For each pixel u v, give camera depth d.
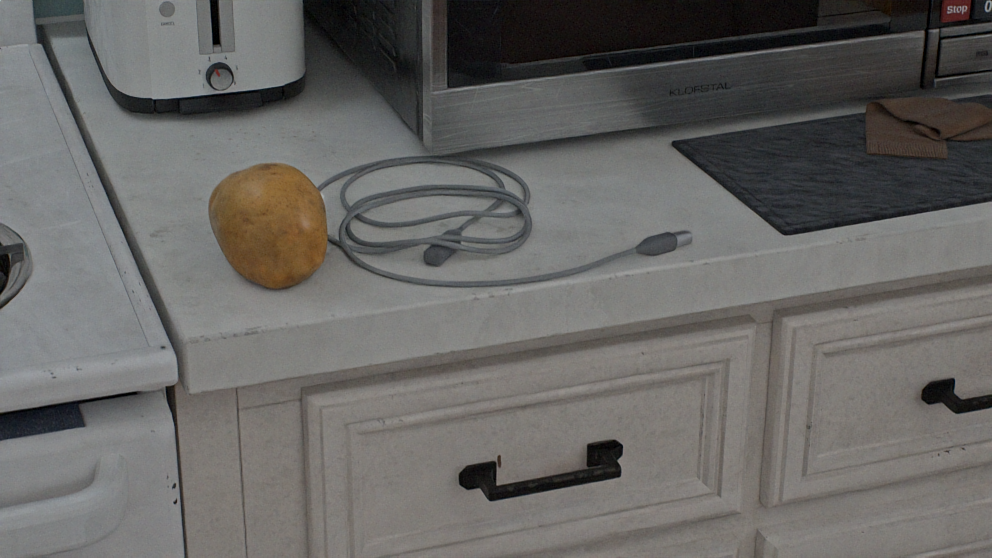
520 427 1.342
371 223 1.340
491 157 1.452
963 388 1.463
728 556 1.448
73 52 1.653
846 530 1.478
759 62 1.481
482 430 1.332
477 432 1.331
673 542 1.448
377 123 1.512
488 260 1.294
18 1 1.649
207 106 1.504
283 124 1.509
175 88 1.500
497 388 1.312
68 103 1.607
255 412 1.280
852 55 1.507
